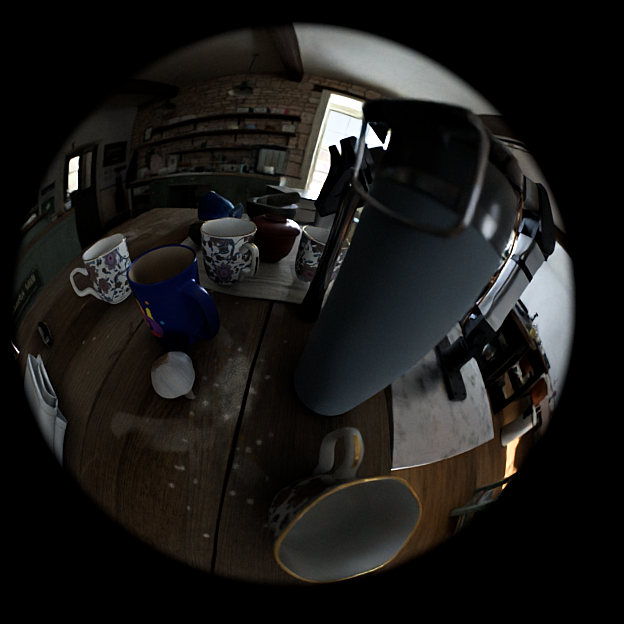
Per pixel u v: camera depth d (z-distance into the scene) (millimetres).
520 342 405
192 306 168
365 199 58
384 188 53
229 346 207
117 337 160
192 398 143
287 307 281
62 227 369
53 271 387
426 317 57
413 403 215
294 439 142
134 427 98
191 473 90
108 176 1397
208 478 92
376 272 66
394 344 71
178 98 986
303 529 61
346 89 1061
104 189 1467
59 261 445
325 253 201
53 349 74
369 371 88
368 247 68
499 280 164
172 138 1496
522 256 97
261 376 188
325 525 64
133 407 112
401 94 743
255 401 165
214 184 1822
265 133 1732
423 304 56
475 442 135
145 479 61
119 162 1429
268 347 219
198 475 91
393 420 193
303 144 1881
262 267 349
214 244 213
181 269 193
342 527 57
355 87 994
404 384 242
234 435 134
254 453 124
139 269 146
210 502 72
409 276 55
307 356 136
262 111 1386
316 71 800
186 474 87
